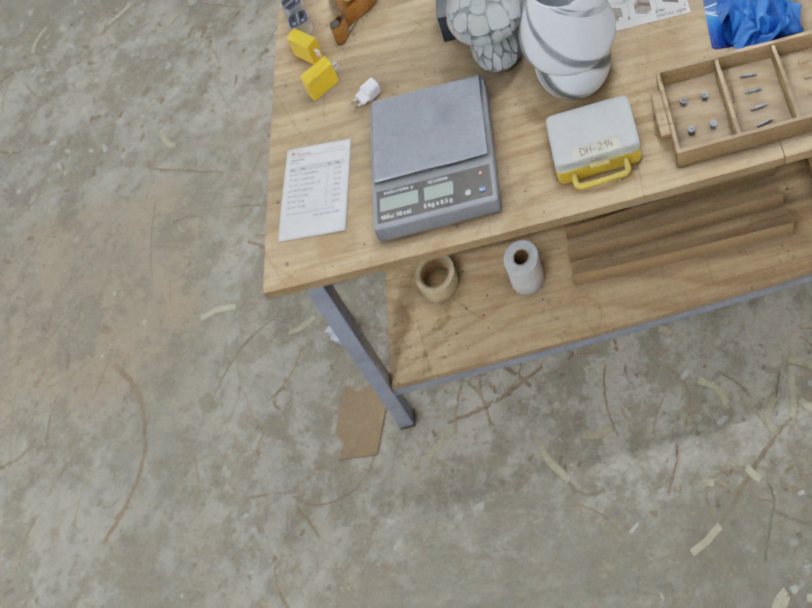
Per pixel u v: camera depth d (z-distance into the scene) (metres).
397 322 2.348
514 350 2.290
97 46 3.300
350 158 1.949
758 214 2.493
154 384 2.491
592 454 2.341
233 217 2.822
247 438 2.391
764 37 2.078
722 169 1.889
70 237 2.798
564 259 2.440
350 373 2.498
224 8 3.381
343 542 2.222
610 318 2.332
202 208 2.847
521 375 2.480
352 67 2.102
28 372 2.519
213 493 2.302
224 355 2.540
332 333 2.533
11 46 3.326
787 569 2.145
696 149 1.871
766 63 2.041
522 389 2.455
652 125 1.963
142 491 2.306
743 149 1.913
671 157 1.913
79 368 2.524
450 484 2.305
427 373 2.261
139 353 2.549
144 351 2.553
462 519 2.251
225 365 2.521
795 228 2.461
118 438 2.396
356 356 2.097
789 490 2.260
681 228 2.456
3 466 2.350
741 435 2.352
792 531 2.199
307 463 2.347
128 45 3.294
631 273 2.406
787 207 2.501
